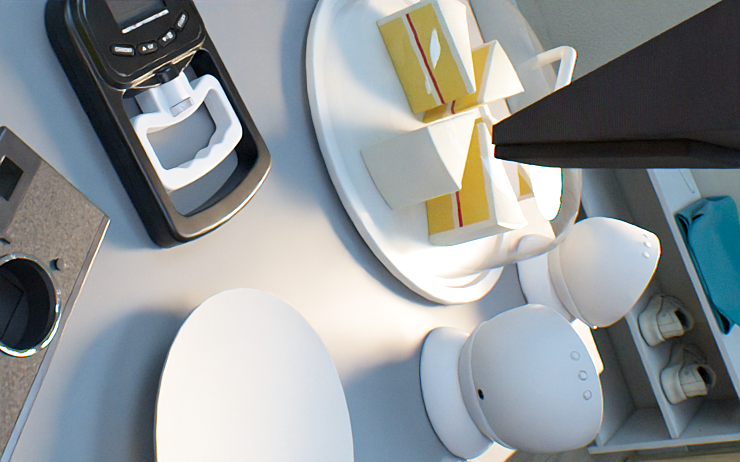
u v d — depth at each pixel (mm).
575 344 689
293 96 756
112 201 568
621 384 2605
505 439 694
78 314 518
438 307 795
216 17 719
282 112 736
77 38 569
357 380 676
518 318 716
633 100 104
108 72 570
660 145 103
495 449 775
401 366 723
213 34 708
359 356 689
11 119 535
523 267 924
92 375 509
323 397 611
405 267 752
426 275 780
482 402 698
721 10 95
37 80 561
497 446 779
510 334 703
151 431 524
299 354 611
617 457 2514
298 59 782
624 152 107
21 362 440
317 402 608
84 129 574
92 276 535
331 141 743
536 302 910
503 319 723
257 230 658
